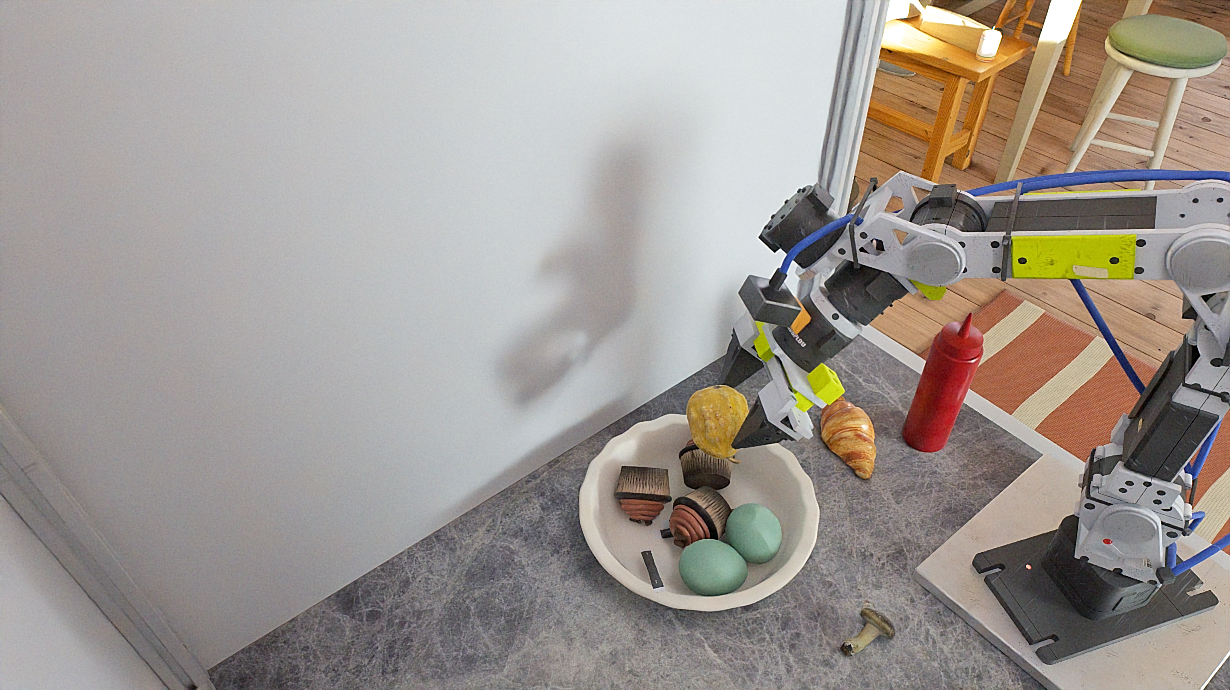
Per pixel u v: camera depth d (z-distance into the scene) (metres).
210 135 0.572
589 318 0.943
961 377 0.952
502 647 0.872
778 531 0.893
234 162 0.593
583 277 0.898
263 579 0.839
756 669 0.850
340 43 0.594
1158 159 2.655
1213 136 3.051
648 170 0.872
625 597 0.911
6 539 0.537
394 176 0.682
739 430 0.816
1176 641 0.844
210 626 0.827
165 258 0.599
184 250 0.604
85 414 0.624
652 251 0.950
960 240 0.675
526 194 0.783
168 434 0.679
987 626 0.860
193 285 0.623
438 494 0.943
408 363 0.804
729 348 0.890
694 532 0.903
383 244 0.711
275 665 0.862
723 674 0.847
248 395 0.707
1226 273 0.589
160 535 0.728
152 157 0.556
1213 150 2.982
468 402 0.890
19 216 0.525
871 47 0.962
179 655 0.780
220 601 0.818
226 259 0.628
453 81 0.669
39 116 0.503
